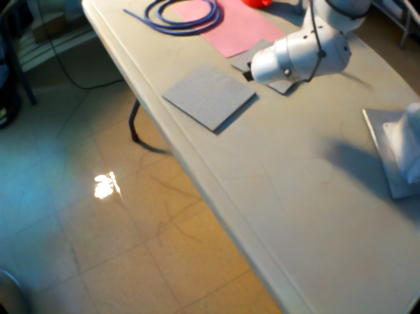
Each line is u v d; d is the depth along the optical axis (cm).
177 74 60.2
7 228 113.8
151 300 103.5
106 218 120.3
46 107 152.2
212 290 106.4
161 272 109.6
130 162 134.8
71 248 112.4
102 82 161.8
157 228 119.0
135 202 124.6
